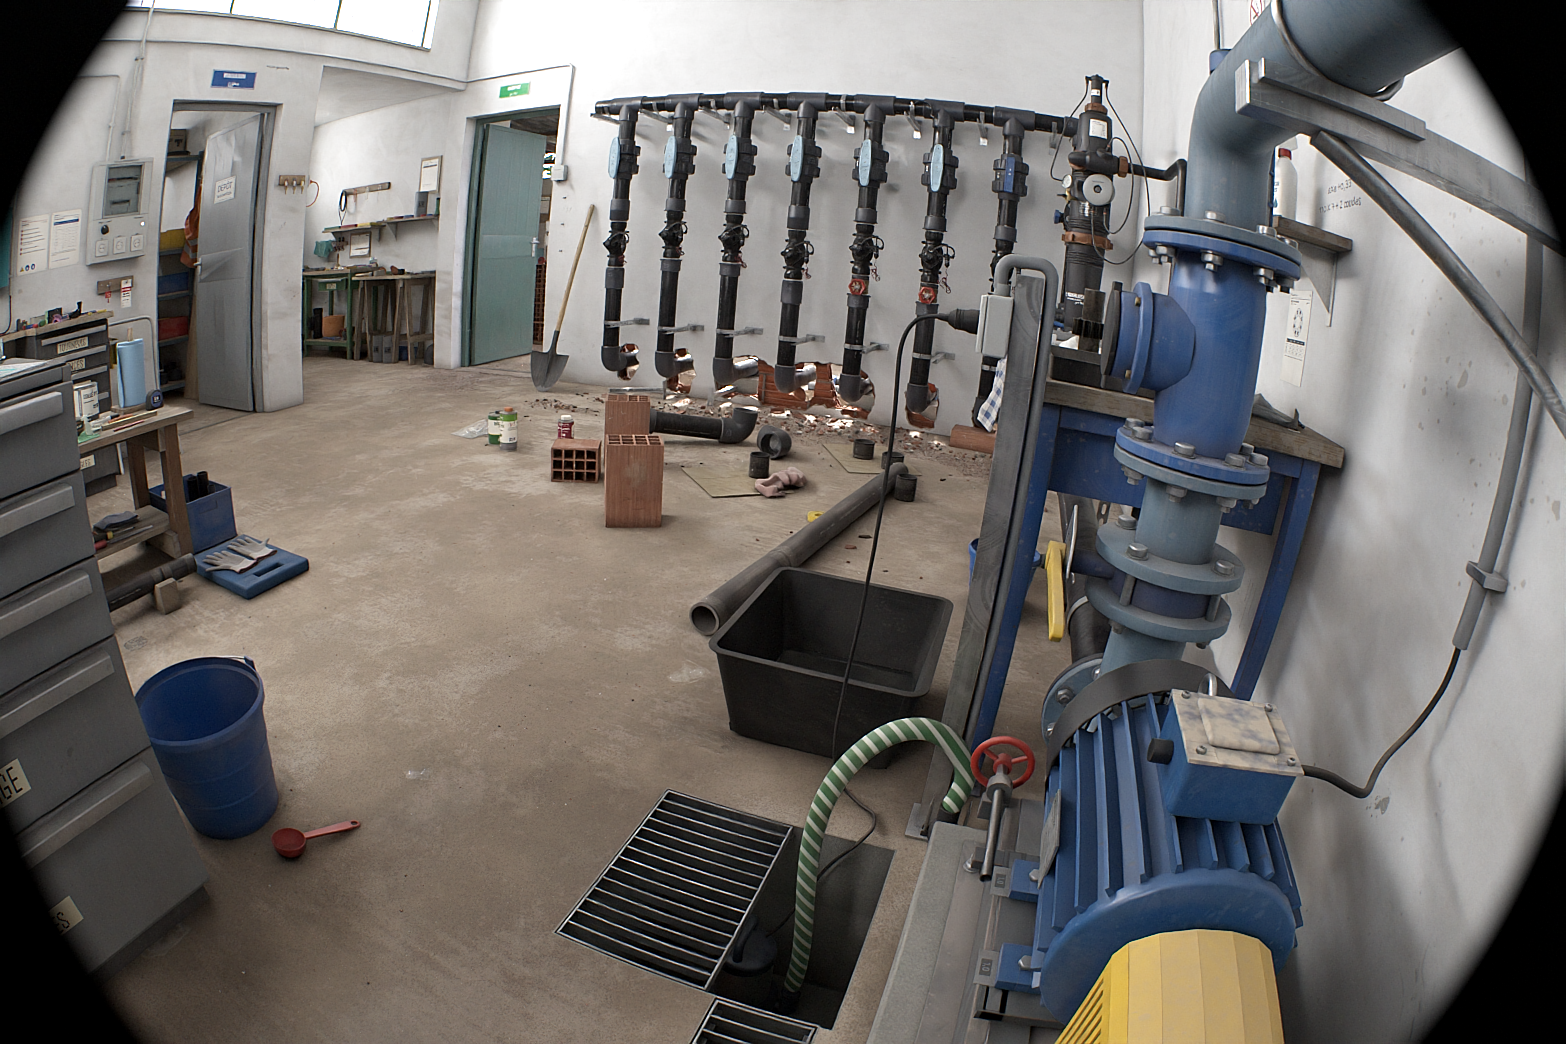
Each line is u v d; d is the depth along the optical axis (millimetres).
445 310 5553
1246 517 1164
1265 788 485
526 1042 790
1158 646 901
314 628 1743
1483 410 583
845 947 1385
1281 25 366
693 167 4424
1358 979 559
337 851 1051
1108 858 527
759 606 1737
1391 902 566
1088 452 1234
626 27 4421
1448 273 391
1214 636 845
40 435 518
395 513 2596
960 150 4072
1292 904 448
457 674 1661
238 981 715
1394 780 667
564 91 4705
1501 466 538
